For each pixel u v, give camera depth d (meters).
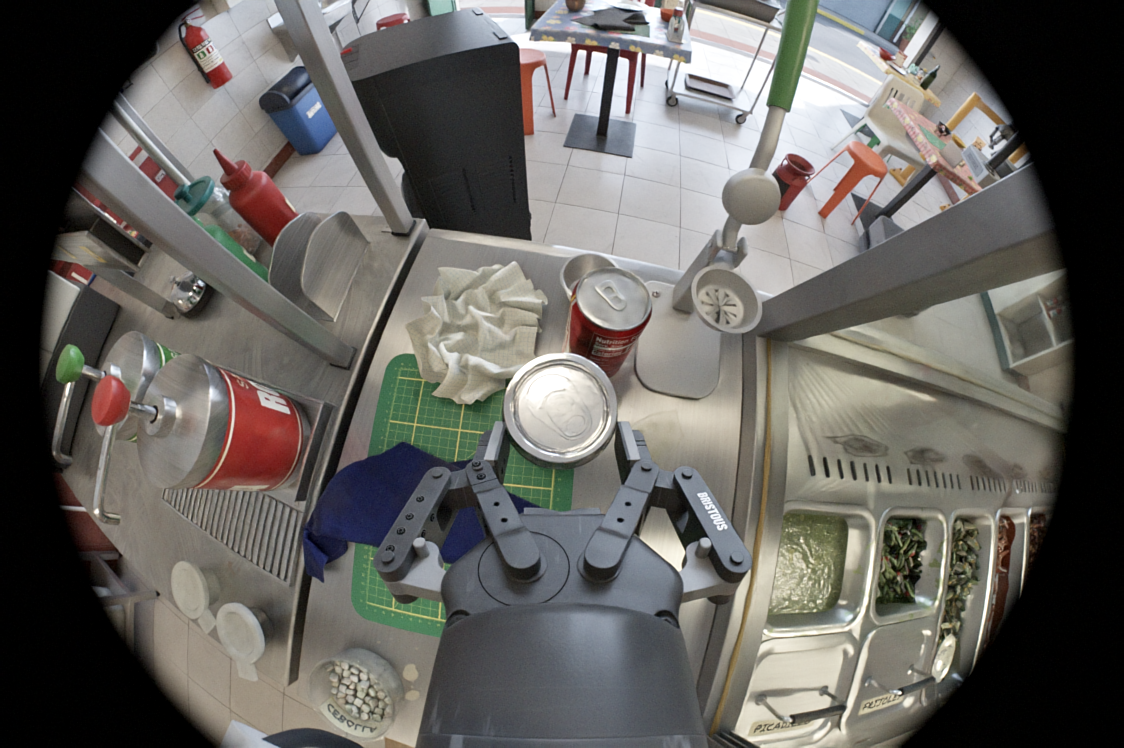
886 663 0.236
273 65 1.362
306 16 0.149
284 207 0.344
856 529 0.320
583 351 0.296
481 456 0.167
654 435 0.344
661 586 0.095
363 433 0.337
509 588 0.097
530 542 0.105
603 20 1.104
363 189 1.686
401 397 0.349
